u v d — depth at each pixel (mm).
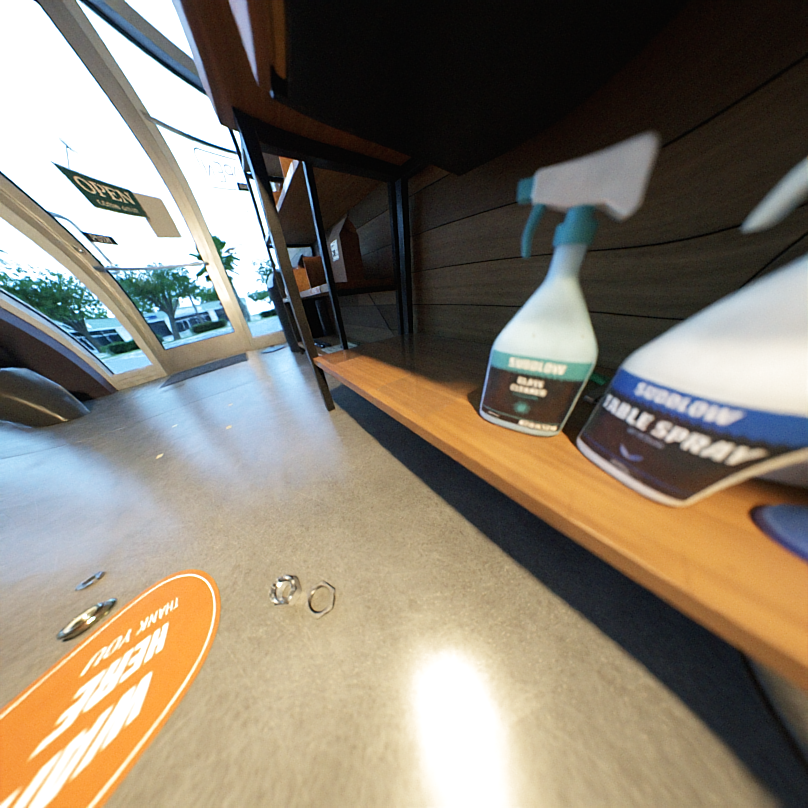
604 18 216
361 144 457
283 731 189
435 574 330
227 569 344
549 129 346
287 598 290
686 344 126
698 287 300
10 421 958
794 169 239
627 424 170
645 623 235
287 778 172
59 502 499
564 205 143
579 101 278
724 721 187
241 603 297
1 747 218
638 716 185
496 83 242
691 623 232
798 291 94
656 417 147
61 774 197
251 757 181
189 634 257
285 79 224
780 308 96
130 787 184
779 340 98
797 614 104
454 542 374
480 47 211
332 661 238
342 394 977
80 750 203
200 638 253
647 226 313
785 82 234
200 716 201
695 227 281
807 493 157
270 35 200
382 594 310
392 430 697
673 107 266
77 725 213
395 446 625
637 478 169
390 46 201
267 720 195
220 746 187
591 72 250
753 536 132
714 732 183
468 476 505
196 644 248
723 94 249
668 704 190
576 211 141
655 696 193
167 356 1792
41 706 229
